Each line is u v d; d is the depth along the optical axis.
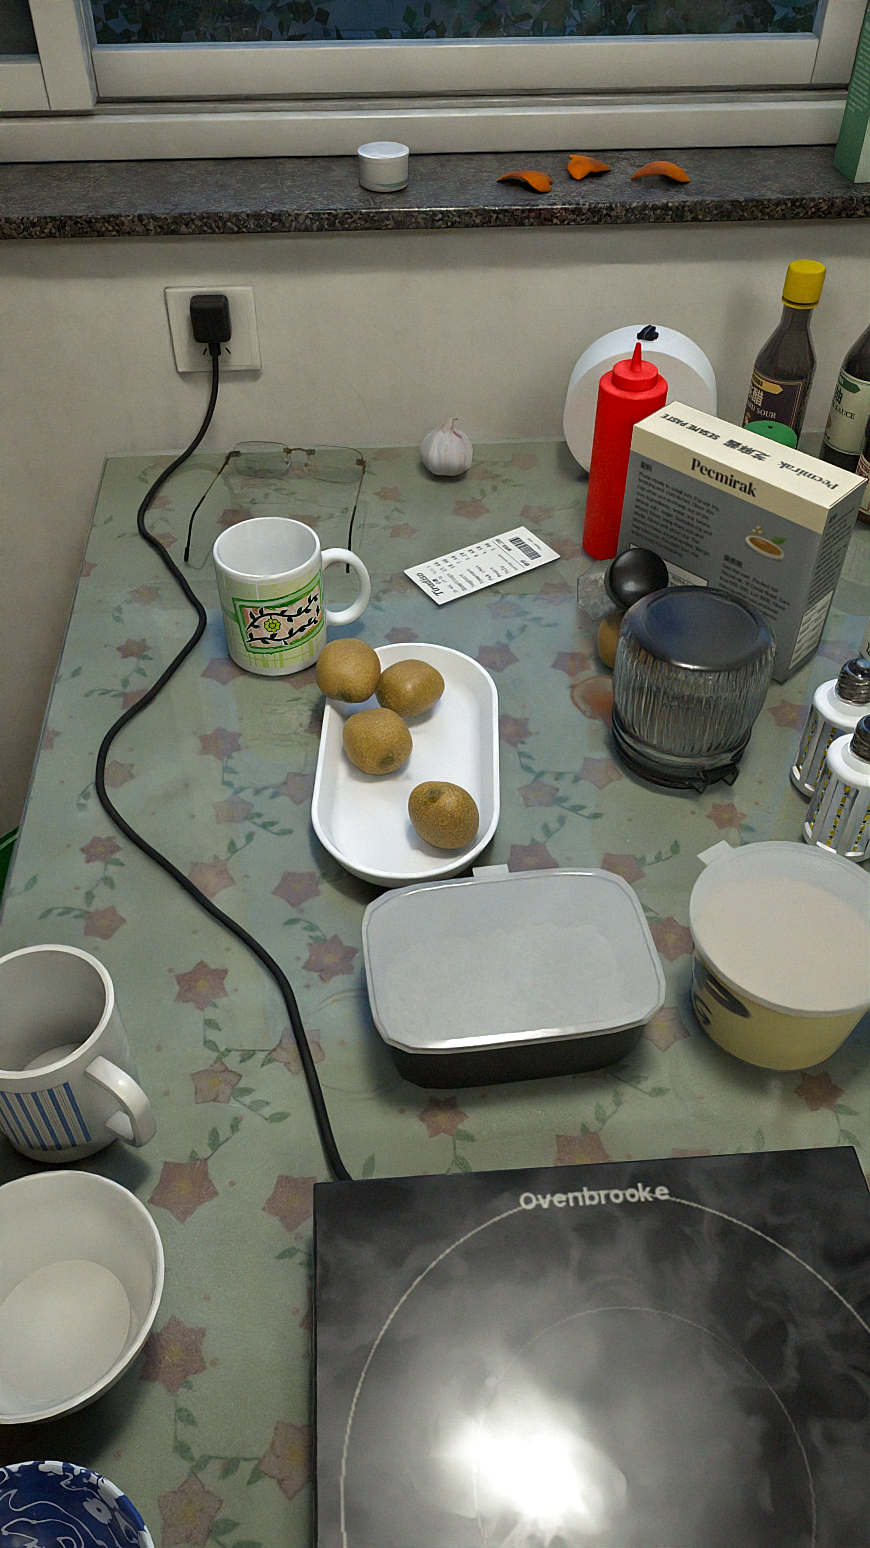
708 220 1.099
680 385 1.066
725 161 1.159
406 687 0.873
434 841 0.795
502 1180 0.603
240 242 1.110
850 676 0.790
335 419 1.243
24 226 1.057
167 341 1.171
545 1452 0.516
